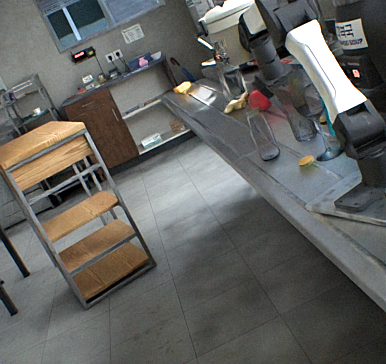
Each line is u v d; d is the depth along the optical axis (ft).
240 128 6.283
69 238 14.896
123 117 18.971
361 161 3.219
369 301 6.893
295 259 8.640
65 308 10.735
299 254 8.729
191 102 9.454
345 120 3.186
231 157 5.372
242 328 7.543
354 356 6.120
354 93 3.237
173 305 8.977
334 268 7.925
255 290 8.306
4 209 18.553
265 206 11.097
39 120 19.979
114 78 18.846
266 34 4.312
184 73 19.807
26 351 9.750
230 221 11.166
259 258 9.183
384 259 2.663
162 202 14.268
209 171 14.995
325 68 3.296
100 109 18.681
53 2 19.047
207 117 7.675
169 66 20.264
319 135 4.825
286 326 7.157
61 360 8.905
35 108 19.844
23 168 9.504
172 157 18.282
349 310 6.900
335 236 3.073
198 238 11.074
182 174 15.876
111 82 18.471
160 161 18.495
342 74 3.284
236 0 8.494
